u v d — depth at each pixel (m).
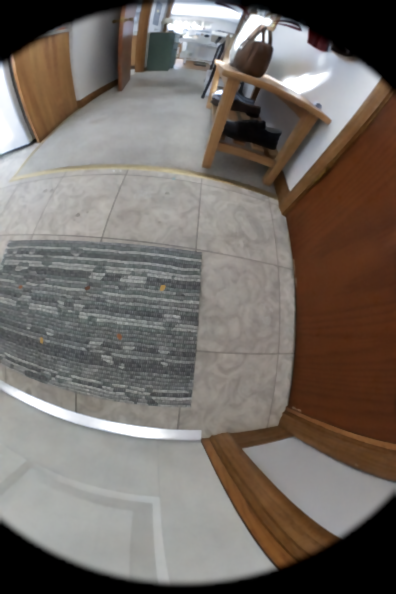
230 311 0.532
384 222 0.207
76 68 0.374
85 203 0.555
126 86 0.956
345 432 0.218
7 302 0.428
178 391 0.453
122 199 0.575
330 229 0.401
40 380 0.396
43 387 0.398
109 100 0.819
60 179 0.570
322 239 0.439
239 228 0.607
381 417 0.141
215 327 0.515
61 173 0.579
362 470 0.095
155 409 0.438
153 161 0.641
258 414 0.466
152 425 0.425
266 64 0.163
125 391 0.434
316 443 0.276
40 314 0.443
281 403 0.482
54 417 0.362
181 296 0.515
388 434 0.097
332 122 0.263
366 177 0.227
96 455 0.265
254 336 0.524
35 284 0.460
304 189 0.496
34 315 0.439
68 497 0.111
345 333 0.326
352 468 0.127
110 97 0.842
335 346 0.351
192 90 1.011
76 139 0.648
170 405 0.440
